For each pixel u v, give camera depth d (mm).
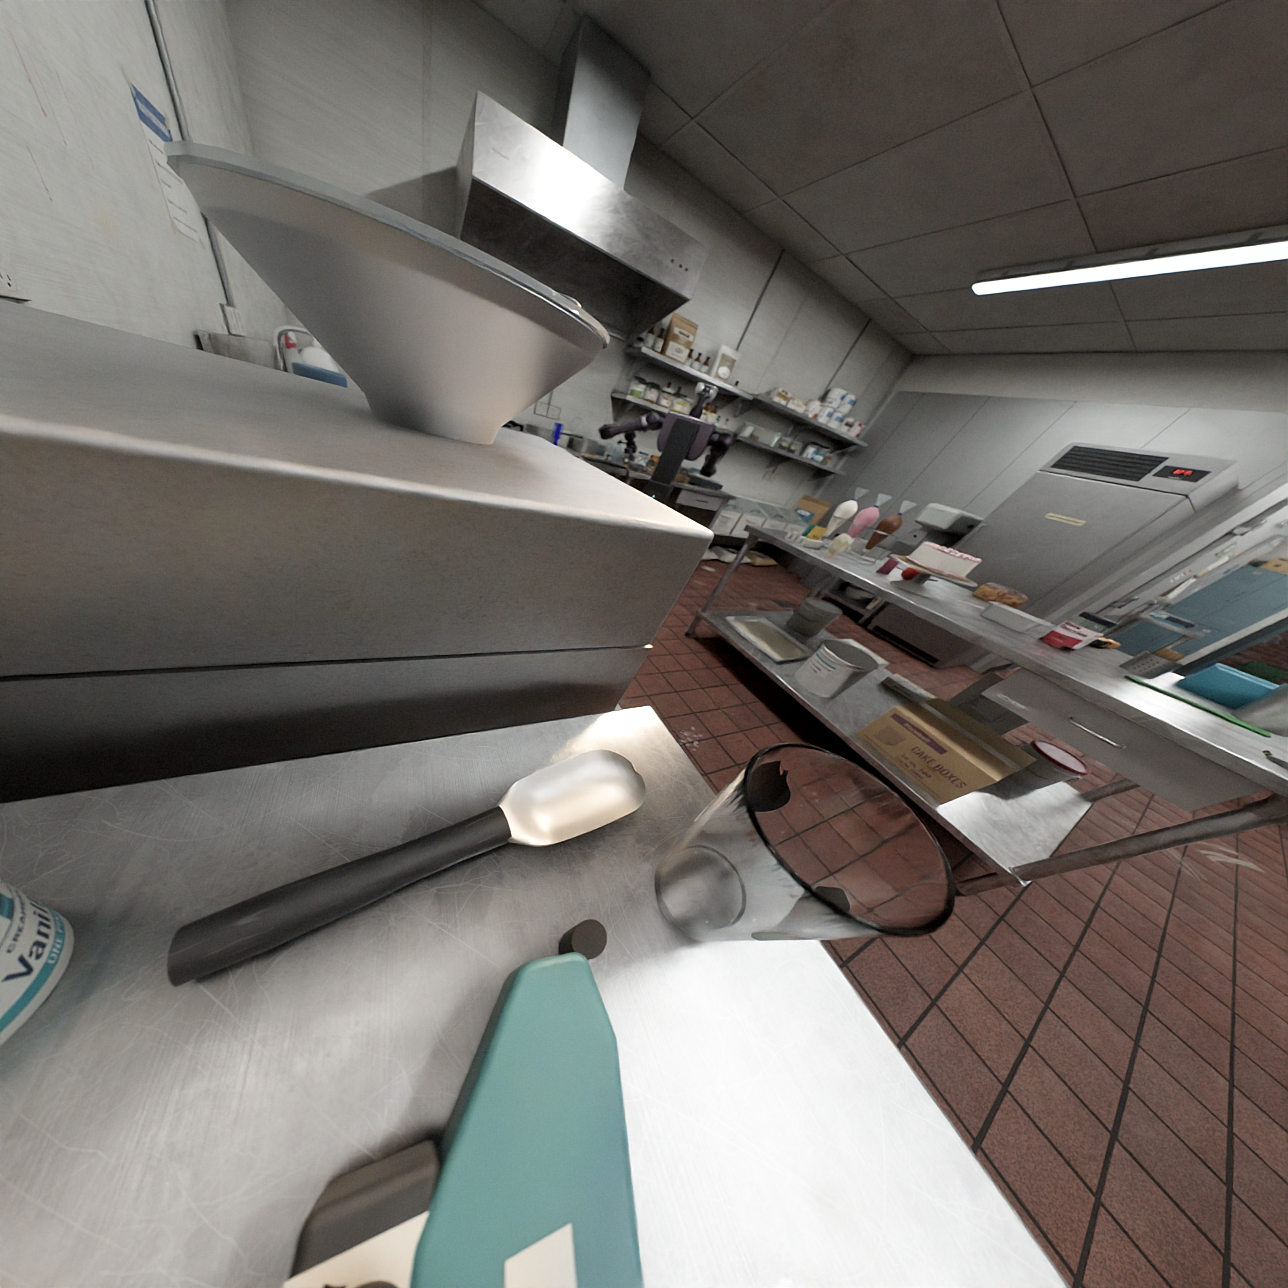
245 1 1315
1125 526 2062
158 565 157
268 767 229
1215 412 2173
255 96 1446
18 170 573
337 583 191
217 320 1178
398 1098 139
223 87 1270
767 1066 172
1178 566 2634
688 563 281
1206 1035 985
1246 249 1444
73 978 143
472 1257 100
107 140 751
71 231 662
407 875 184
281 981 156
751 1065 171
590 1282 101
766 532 1697
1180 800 806
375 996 159
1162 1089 852
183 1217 111
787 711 1819
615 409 2817
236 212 191
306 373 922
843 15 1165
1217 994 1098
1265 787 707
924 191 1701
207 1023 142
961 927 1069
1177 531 2291
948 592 1570
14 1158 112
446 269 203
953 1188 155
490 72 1591
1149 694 963
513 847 226
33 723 187
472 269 206
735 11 1238
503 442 404
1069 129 1287
